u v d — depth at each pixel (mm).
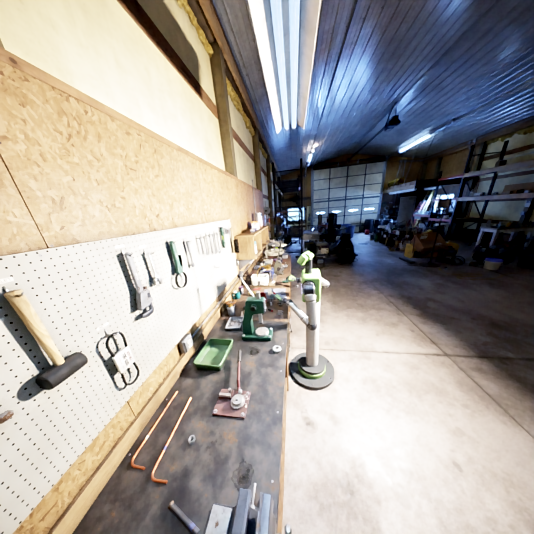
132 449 872
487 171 6042
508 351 2278
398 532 1107
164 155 1182
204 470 777
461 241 7757
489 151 7277
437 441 1501
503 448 1426
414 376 2066
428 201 10081
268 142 6081
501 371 2034
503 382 1916
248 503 552
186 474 770
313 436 1607
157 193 1114
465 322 2859
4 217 523
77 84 838
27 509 536
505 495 1206
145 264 978
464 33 3488
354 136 8083
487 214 7404
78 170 706
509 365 2095
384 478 1327
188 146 1723
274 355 1361
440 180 7979
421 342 2542
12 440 510
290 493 1296
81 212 713
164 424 966
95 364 725
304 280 1703
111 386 785
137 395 944
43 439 573
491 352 2285
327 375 2122
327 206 12369
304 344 2701
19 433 524
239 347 1474
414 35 3211
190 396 1105
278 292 2397
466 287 3921
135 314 911
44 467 573
